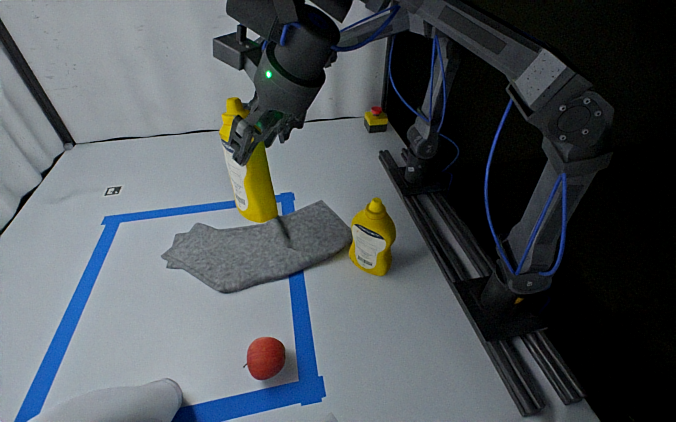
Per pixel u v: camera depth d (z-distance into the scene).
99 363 0.576
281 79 0.352
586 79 0.310
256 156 0.472
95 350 0.593
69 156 1.070
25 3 0.870
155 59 1.018
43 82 0.993
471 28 0.310
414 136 0.836
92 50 0.975
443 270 0.718
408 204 0.865
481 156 2.425
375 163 1.049
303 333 0.619
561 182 0.410
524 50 0.317
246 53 0.385
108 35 0.954
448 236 0.810
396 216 0.863
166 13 0.957
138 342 0.604
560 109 0.329
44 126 1.022
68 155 1.074
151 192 0.933
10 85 0.916
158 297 0.676
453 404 0.530
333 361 0.580
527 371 0.569
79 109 1.065
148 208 0.882
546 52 0.314
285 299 0.674
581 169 0.377
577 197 0.419
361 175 1.000
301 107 0.388
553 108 0.331
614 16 1.928
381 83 1.236
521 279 0.501
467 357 0.587
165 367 0.571
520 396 0.513
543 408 0.506
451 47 0.666
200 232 0.794
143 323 0.633
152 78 1.051
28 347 0.596
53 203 0.895
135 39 0.974
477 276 0.720
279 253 0.731
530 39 0.325
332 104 1.241
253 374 0.523
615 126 2.530
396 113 2.031
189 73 1.074
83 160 1.053
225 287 0.674
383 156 1.025
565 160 0.386
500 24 0.310
